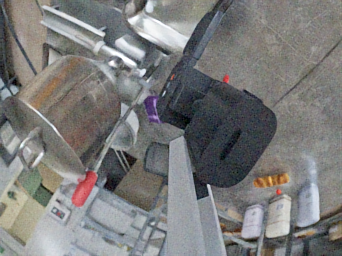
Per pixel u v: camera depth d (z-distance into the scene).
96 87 0.259
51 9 0.380
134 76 0.539
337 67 0.306
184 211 0.100
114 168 2.938
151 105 0.558
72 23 0.405
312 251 2.159
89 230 3.257
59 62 0.253
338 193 0.562
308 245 2.303
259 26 0.336
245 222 0.771
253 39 0.361
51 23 0.419
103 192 3.308
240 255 3.306
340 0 0.202
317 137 0.453
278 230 0.586
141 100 0.594
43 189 7.045
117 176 3.108
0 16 1.243
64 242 2.914
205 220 0.139
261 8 0.306
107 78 0.278
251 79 0.428
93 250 3.090
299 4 0.262
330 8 0.230
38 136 0.211
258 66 0.399
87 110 0.243
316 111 0.406
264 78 0.413
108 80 0.279
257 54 0.381
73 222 3.224
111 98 0.283
